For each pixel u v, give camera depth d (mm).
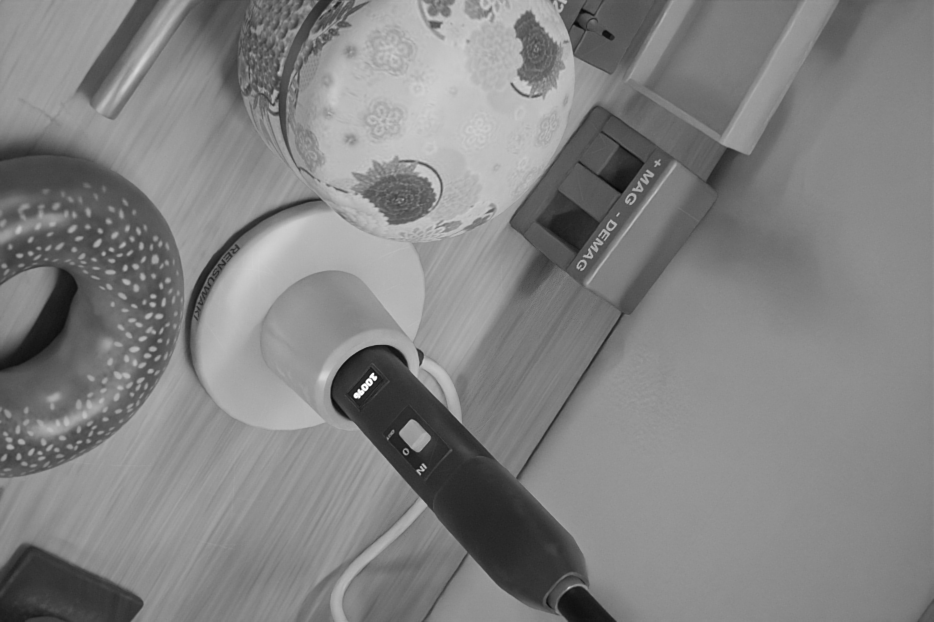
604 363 695
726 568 626
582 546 675
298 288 585
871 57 645
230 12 541
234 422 618
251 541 648
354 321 570
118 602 620
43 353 553
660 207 603
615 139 618
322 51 491
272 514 647
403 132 493
